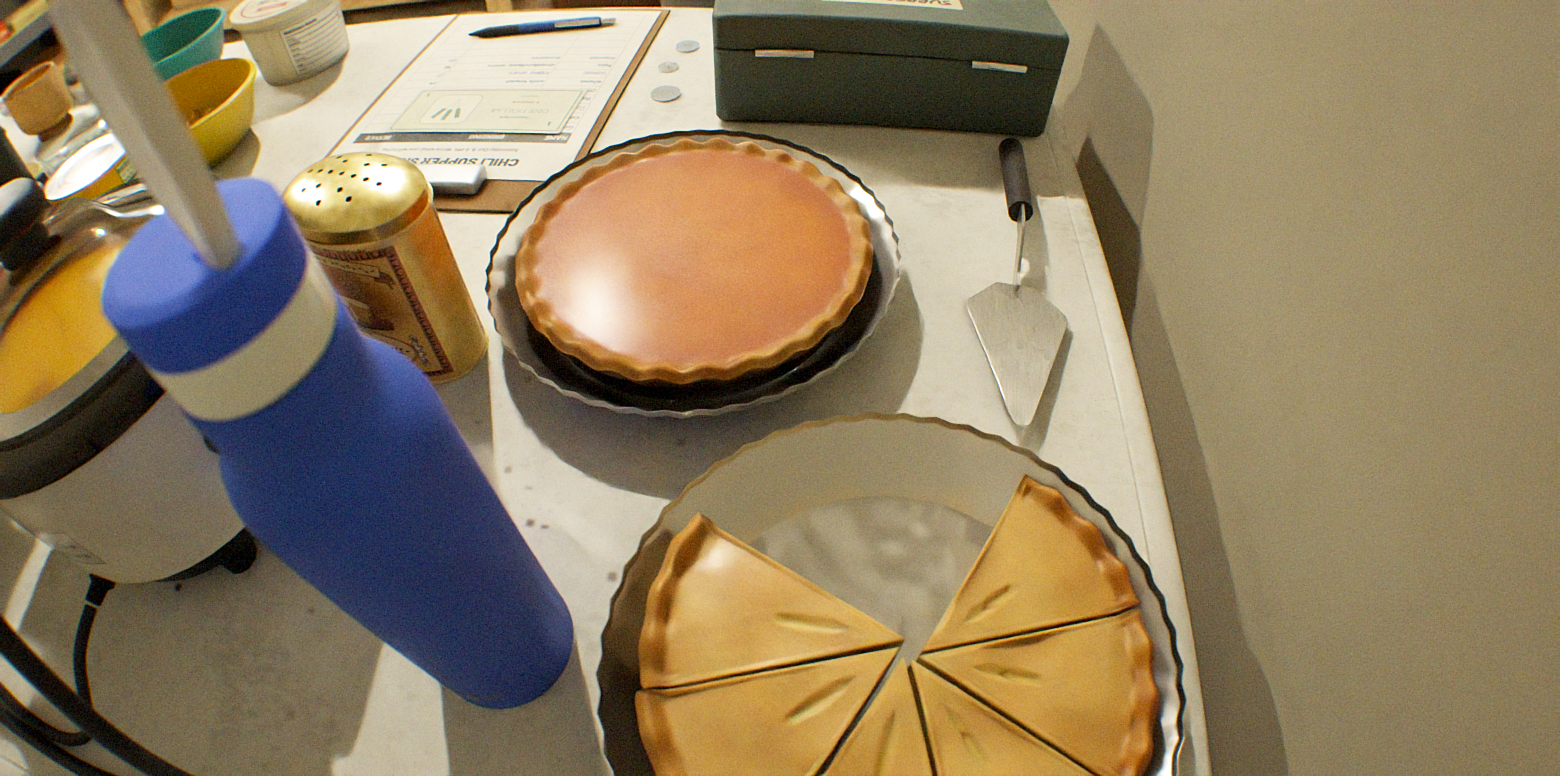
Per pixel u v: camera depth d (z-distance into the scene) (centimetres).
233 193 12.0
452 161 48.7
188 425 23.4
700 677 25.0
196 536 25.6
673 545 27.8
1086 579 27.7
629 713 26.1
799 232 40.4
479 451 34.7
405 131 51.1
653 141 46.5
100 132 56.1
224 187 12.1
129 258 10.9
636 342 35.2
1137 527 33.3
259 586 29.6
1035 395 36.5
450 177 45.9
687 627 26.0
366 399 15.0
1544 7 14.5
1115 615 27.5
